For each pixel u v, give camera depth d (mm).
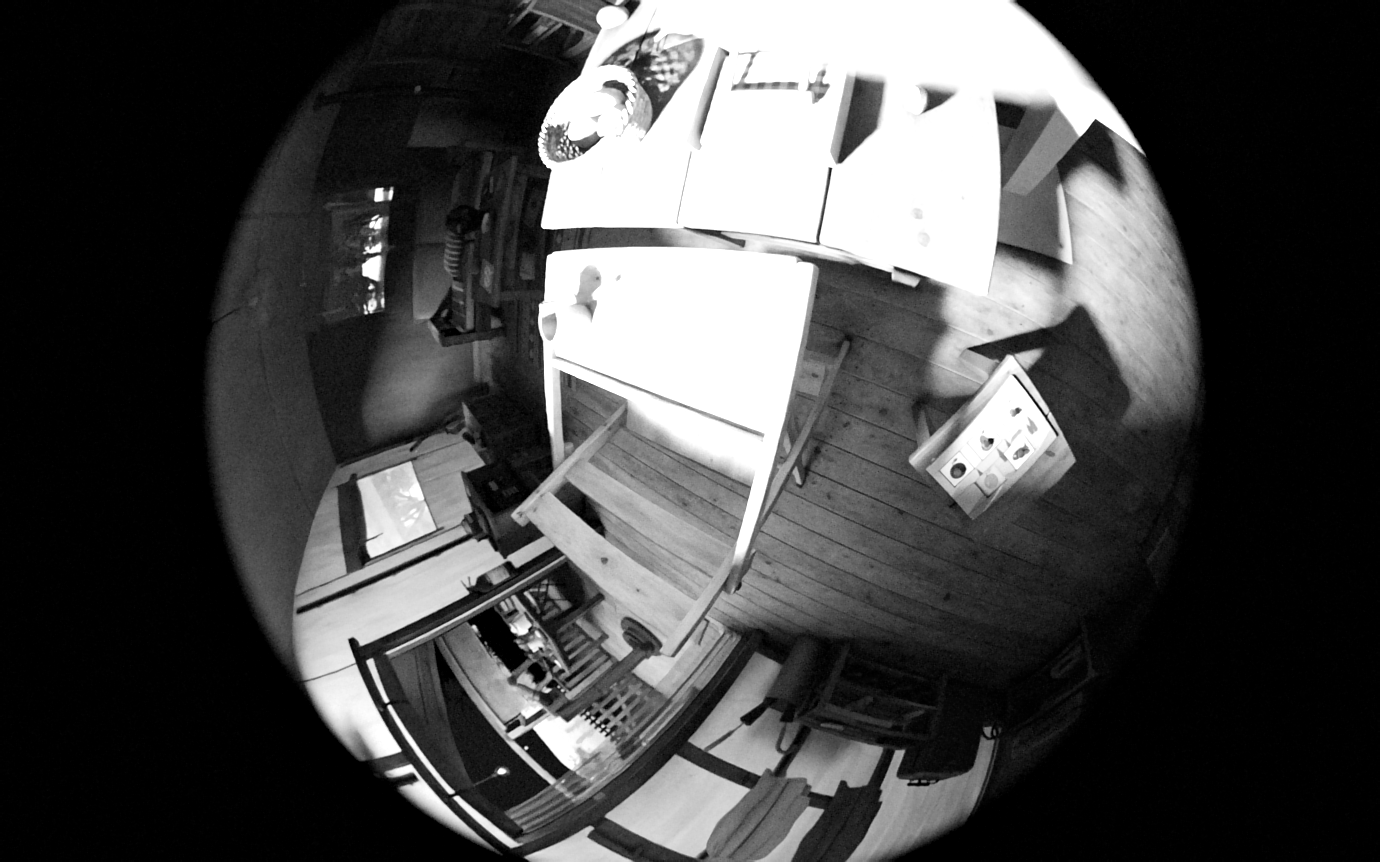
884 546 1052
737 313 388
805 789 521
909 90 165
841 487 1117
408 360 2205
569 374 1912
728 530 1486
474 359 2910
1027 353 629
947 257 231
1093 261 354
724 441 661
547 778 1188
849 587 1173
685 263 411
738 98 255
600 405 1810
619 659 3214
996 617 739
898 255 261
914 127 198
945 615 905
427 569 1340
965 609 845
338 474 1496
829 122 228
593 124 388
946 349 806
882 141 226
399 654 689
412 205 1625
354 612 682
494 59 1187
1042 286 539
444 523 1749
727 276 383
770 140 270
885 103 203
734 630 1687
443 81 983
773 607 1450
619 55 355
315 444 1199
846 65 176
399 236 1658
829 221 291
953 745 415
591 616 3111
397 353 2069
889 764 563
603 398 1778
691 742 885
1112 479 385
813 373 803
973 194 191
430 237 1832
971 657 802
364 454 1892
